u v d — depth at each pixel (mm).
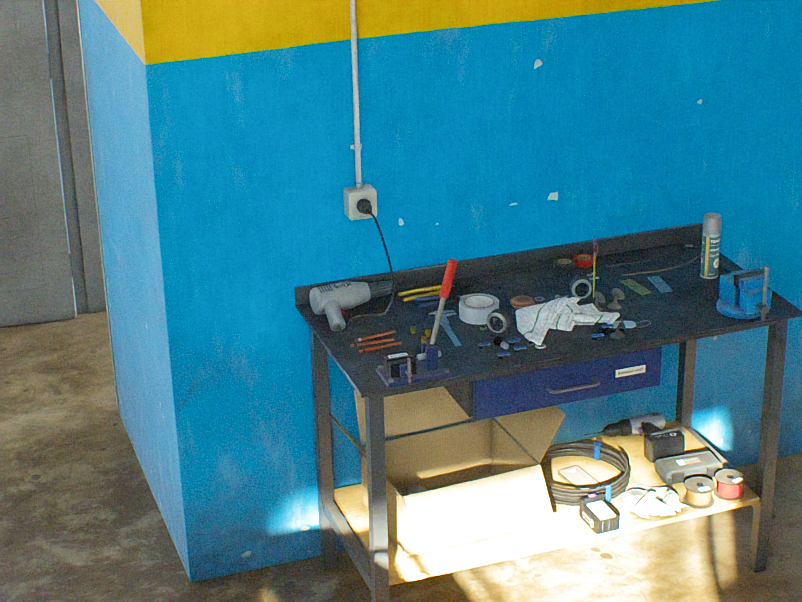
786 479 5386
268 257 4603
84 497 5395
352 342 4431
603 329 4454
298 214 4583
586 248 4911
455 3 4495
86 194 6528
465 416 4856
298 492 4933
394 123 4573
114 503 5357
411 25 4477
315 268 4665
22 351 6419
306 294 4659
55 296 6620
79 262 6642
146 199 4580
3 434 5802
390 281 4658
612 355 4419
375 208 4599
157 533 5184
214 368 4680
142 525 5230
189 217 4478
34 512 5314
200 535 4877
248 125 4432
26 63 6217
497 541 4623
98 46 5016
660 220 4991
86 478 5508
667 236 4991
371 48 4464
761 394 5387
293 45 4387
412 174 4652
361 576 4939
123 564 5025
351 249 4679
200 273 4552
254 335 4682
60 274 6588
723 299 4575
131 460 5614
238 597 4851
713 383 5301
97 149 5384
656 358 4469
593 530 4651
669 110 4852
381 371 4242
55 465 5593
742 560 4957
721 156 4976
